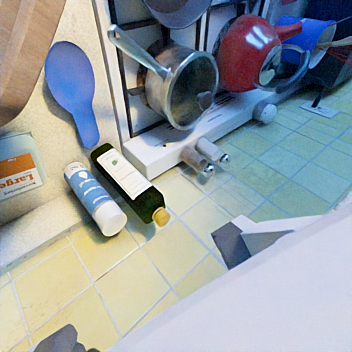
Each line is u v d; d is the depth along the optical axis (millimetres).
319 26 775
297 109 942
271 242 68
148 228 557
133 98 626
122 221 497
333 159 734
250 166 711
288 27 701
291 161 728
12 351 406
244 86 729
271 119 837
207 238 540
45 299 455
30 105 459
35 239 519
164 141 676
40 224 544
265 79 709
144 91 600
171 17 530
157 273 484
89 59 487
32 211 570
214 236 88
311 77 972
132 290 462
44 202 584
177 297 454
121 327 421
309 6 891
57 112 496
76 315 435
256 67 675
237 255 78
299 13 923
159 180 668
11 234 528
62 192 603
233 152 758
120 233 548
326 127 853
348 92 1030
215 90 632
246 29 664
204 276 480
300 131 838
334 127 853
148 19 543
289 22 827
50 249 522
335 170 701
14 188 446
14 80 143
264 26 670
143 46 573
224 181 668
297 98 1007
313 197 629
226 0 672
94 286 469
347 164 719
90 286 469
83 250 519
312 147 775
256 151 762
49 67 433
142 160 618
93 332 418
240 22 679
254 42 660
